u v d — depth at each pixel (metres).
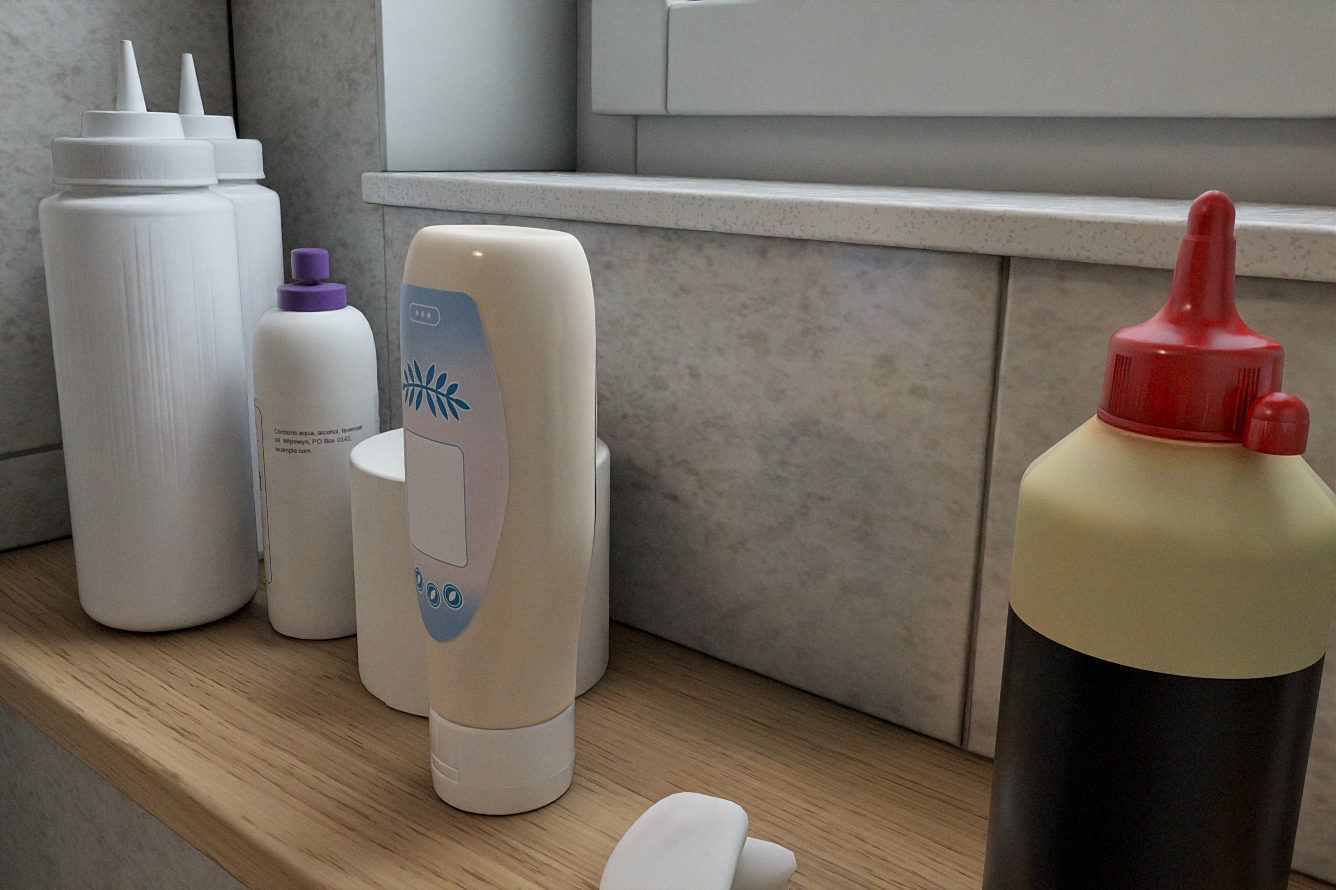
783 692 0.510
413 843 0.396
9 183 0.631
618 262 0.536
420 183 0.594
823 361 0.473
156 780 0.441
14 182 0.632
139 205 0.506
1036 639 0.257
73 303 0.514
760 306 0.489
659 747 0.462
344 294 0.537
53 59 0.636
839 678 0.495
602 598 0.509
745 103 0.620
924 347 0.443
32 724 0.516
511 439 0.370
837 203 0.441
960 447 0.440
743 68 0.617
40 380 0.659
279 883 0.391
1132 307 0.391
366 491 0.475
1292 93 0.456
